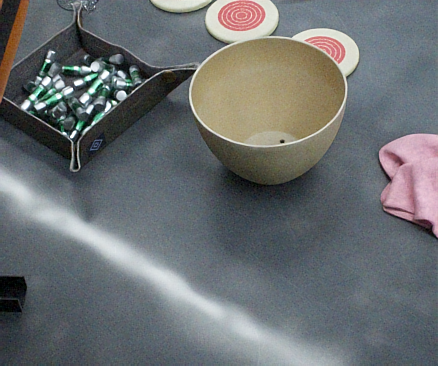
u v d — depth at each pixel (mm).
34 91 1376
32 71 1440
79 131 1376
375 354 1145
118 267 1245
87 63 1456
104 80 1391
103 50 1451
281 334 1170
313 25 1497
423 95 1393
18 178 1348
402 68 1428
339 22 1498
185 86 1435
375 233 1251
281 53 1321
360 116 1376
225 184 1317
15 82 1424
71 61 1482
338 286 1206
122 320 1196
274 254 1241
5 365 1169
